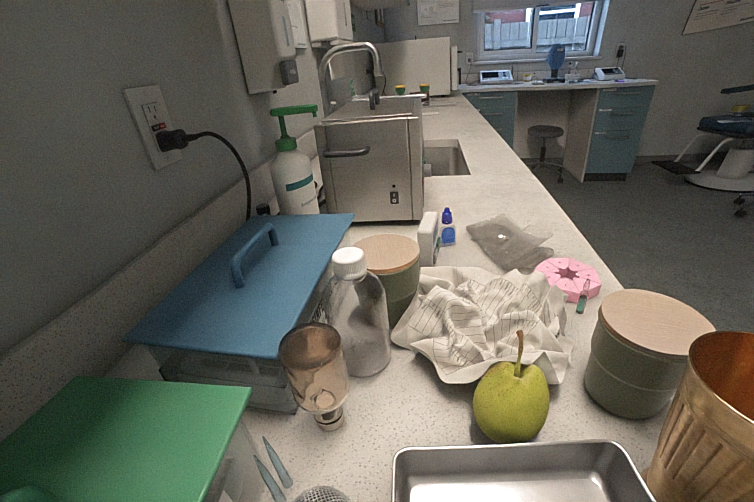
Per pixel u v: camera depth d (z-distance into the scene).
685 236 2.211
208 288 0.361
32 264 0.329
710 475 0.176
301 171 0.520
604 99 2.796
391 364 0.375
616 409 0.284
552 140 3.570
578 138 3.229
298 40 1.036
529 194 0.744
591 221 2.524
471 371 0.318
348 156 0.570
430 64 2.333
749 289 1.698
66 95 0.362
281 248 0.423
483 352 0.343
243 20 0.673
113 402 0.237
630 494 0.217
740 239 2.113
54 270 0.349
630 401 0.271
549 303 0.389
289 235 0.452
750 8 2.821
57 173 0.352
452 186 0.823
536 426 0.251
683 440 0.186
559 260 0.483
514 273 0.440
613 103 2.801
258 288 0.352
